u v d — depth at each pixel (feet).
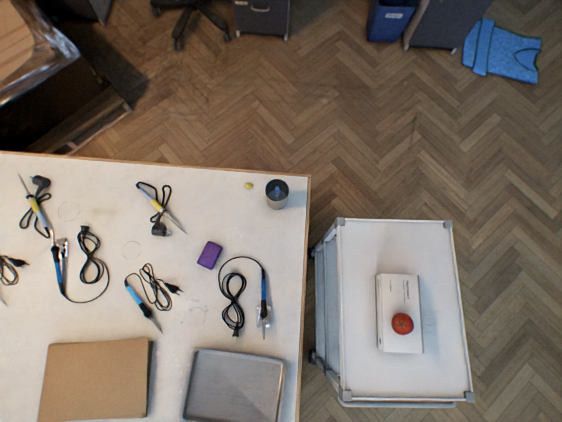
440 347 3.257
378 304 3.256
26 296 3.273
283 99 7.268
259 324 3.258
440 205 6.683
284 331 3.255
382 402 3.339
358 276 3.428
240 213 3.579
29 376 3.076
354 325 3.291
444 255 3.518
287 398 3.090
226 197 3.625
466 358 3.219
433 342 3.268
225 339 3.218
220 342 3.209
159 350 3.172
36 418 2.983
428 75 7.563
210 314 3.278
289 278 3.401
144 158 6.775
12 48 5.484
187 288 3.342
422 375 3.181
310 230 6.456
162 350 3.173
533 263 6.406
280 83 7.381
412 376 3.176
